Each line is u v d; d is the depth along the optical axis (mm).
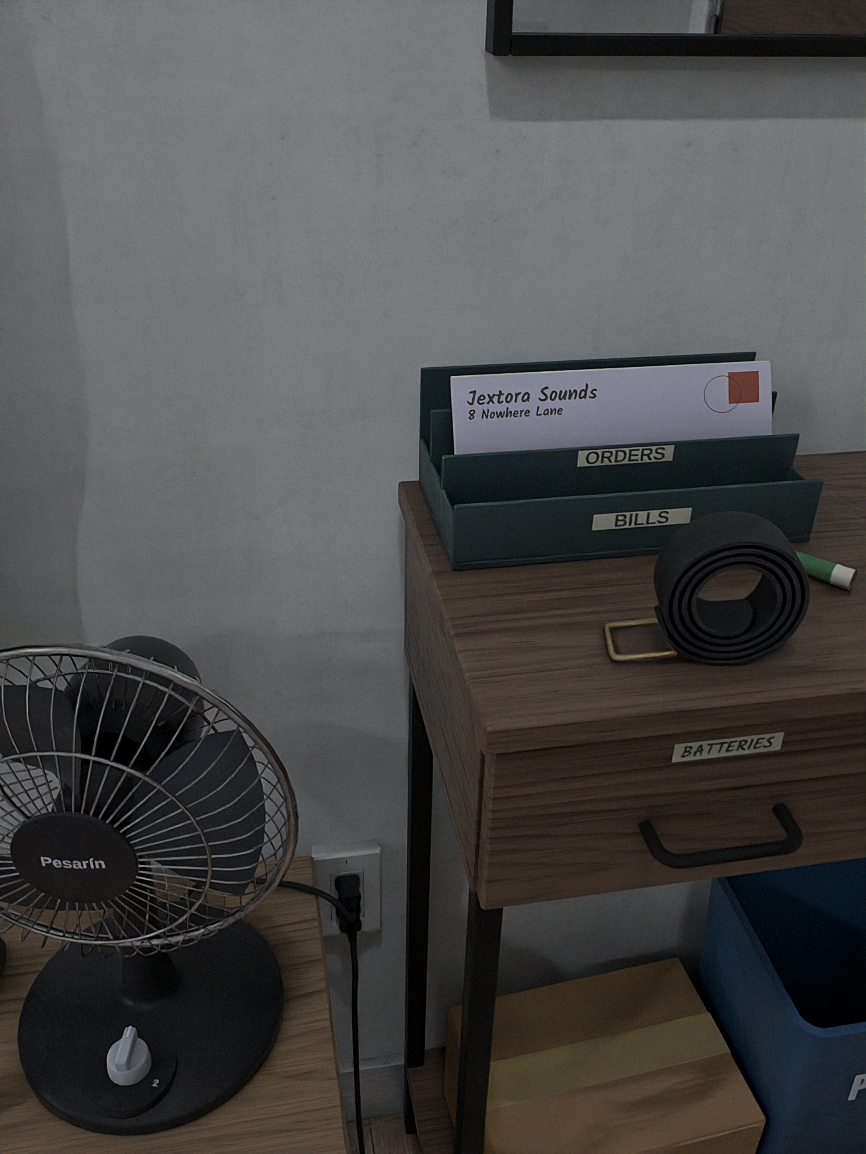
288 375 790
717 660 638
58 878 675
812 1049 932
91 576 847
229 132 695
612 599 697
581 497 710
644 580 718
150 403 781
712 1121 1001
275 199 722
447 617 676
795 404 886
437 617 704
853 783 685
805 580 607
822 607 695
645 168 759
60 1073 810
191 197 712
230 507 838
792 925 1166
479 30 691
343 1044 1225
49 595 849
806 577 606
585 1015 1094
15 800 950
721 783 661
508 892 678
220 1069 817
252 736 664
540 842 659
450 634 663
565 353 822
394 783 1026
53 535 822
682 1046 1066
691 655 635
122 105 675
